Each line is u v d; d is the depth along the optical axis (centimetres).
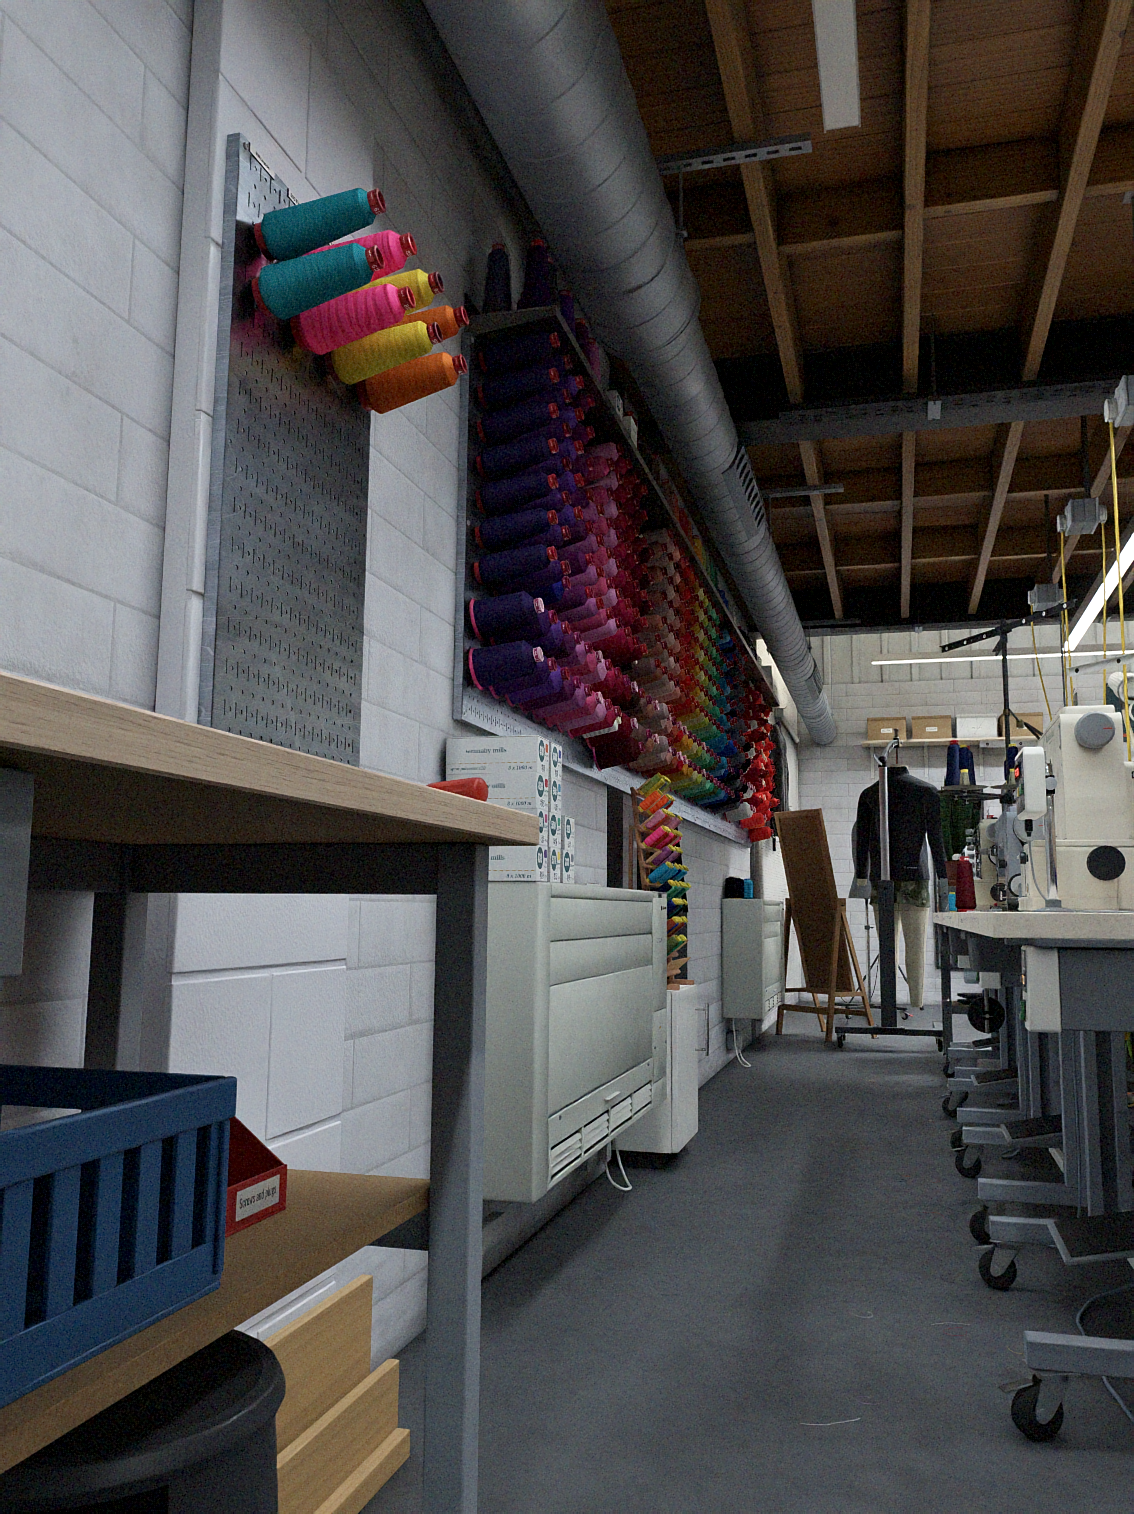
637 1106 302.6
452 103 246.6
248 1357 92.5
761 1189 328.6
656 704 356.4
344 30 197.9
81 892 128.7
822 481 517.9
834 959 715.6
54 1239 65.3
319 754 168.2
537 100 210.0
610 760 335.4
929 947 1004.0
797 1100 484.7
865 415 400.7
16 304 121.1
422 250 228.6
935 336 403.7
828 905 731.0
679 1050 357.6
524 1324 219.9
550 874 231.7
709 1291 240.0
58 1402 62.2
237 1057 149.2
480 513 250.9
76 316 130.0
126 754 55.7
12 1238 62.2
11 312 120.4
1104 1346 172.4
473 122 259.3
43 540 124.1
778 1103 476.6
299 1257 88.4
